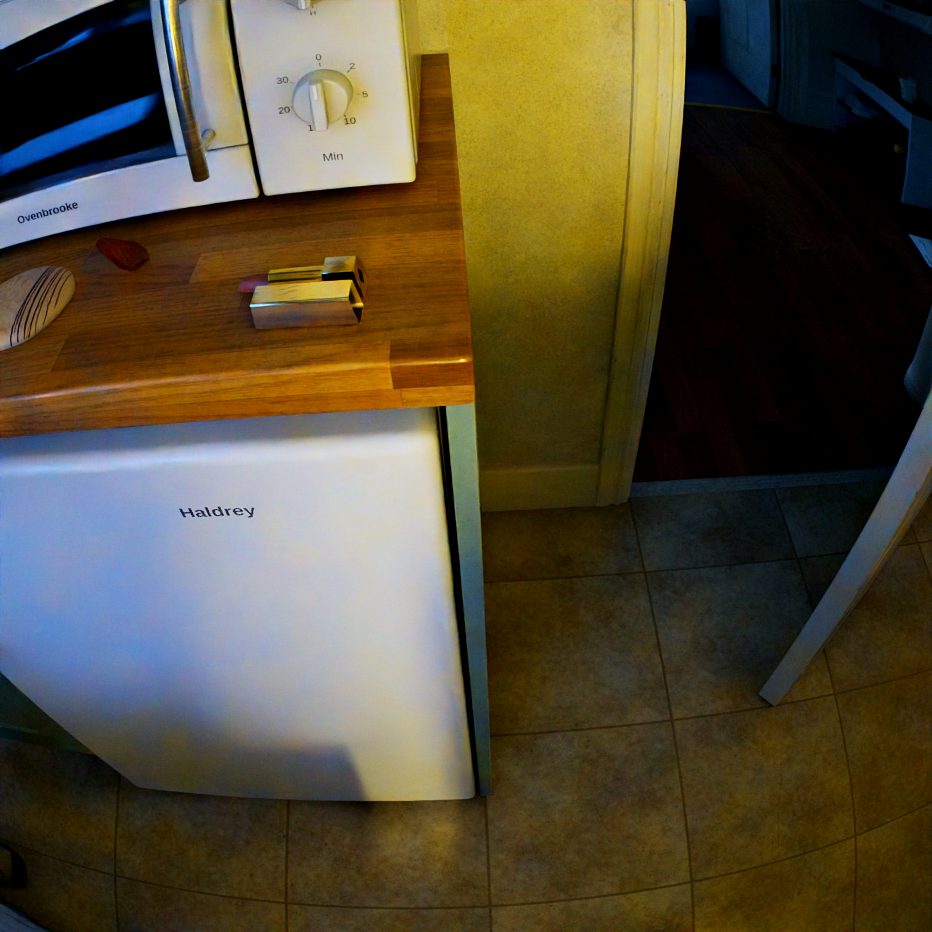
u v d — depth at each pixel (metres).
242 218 0.539
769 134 2.743
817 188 2.403
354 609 0.617
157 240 0.529
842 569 0.877
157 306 0.468
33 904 0.902
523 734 1.177
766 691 1.154
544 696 1.222
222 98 0.462
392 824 1.081
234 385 0.422
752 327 1.841
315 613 0.621
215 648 0.671
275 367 0.417
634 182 0.950
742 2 2.792
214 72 0.444
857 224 2.231
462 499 0.537
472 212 1.006
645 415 1.644
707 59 3.504
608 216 1.012
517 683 1.241
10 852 0.920
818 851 0.963
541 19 0.782
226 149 0.496
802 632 1.005
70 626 0.646
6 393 0.422
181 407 0.433
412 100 0.511
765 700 1.178
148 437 0.484
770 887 0.935
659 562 1.387
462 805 1.099
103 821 1.065
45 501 0.502
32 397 0.420
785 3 2.366
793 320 1.859
